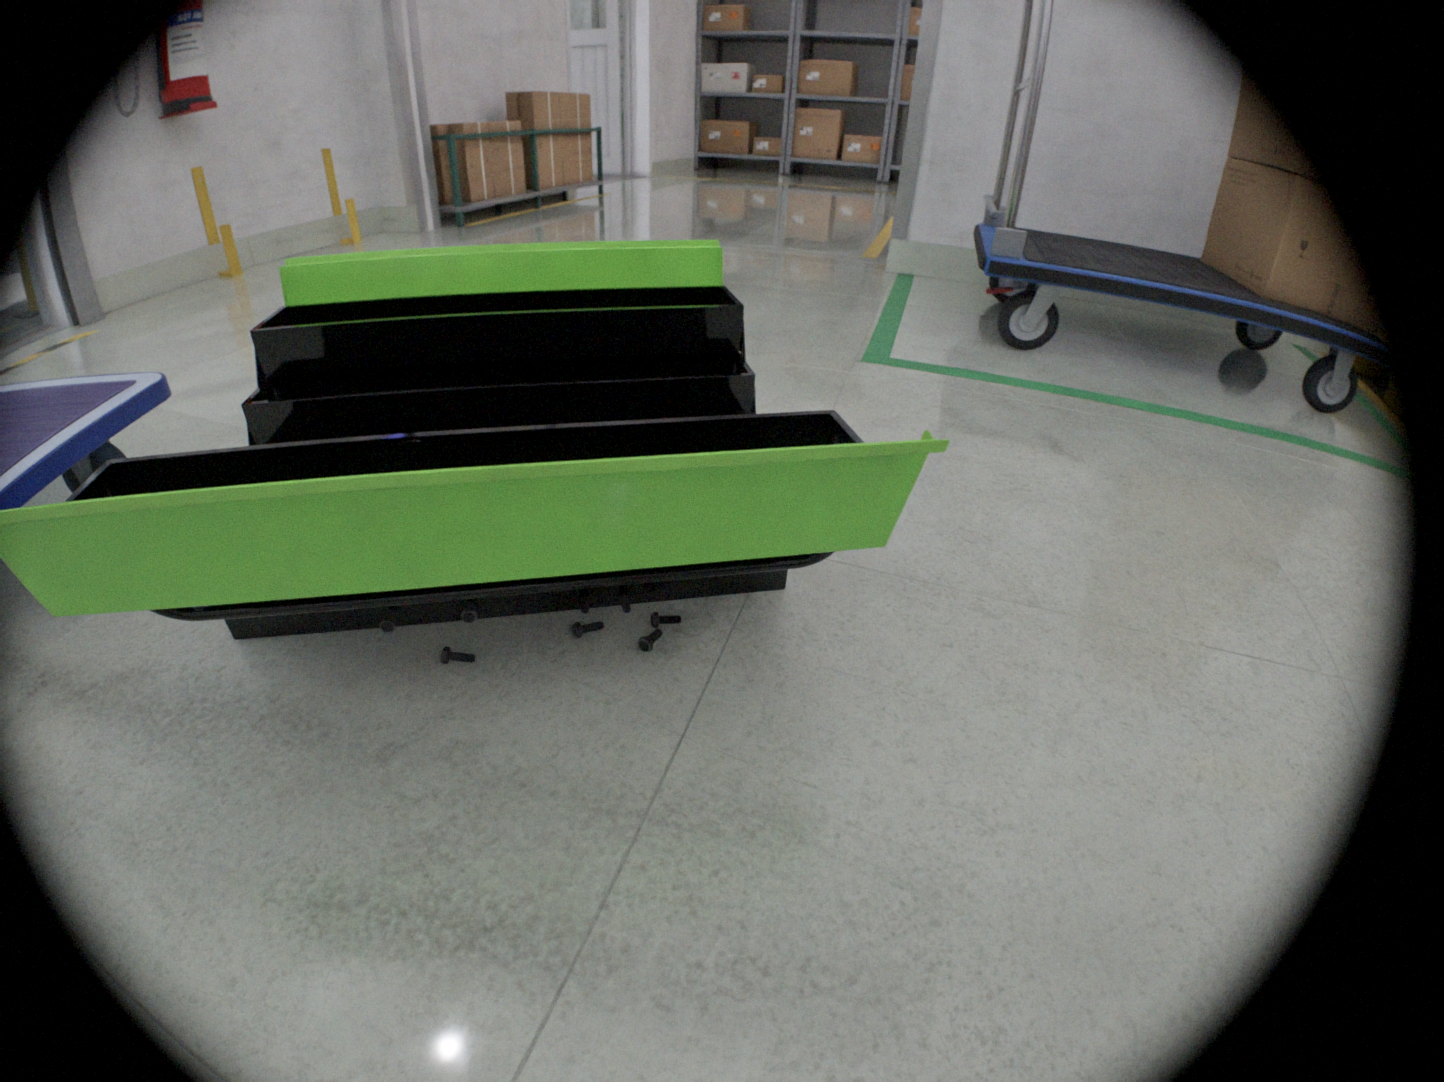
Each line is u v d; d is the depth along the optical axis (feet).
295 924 1.163
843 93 15.444
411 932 1.173
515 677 1.744
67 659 1.707
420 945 1.153
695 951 1.169
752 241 7.562
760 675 1.769
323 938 1.147
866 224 9.187
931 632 1.926
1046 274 3.814
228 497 0.930
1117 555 2.282
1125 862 1.297
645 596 1.994
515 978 1.115
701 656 1.825
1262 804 1.389
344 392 2.317
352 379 2.295
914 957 1.155
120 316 5.042
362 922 1.181
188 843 1.280
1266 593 2.097
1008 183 5.528
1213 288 3.652
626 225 8.439
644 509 1.161
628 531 1.200
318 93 6.669
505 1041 1.023
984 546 2.314
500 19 9.066
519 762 1.518
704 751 1.557
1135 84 4.706
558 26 10.430
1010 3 4.742
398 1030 1.023
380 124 7.386
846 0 15.559
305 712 1.614
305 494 0.954
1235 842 1.312
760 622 1.950
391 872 1.273
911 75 14.685
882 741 1.589
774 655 1.834
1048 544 2.333
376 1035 1.011
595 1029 1.048
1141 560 2.258
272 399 2.194
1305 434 3.372
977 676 1.776
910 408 3.373
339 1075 0.947
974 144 5.461
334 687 1.690
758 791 1.467
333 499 1.021
